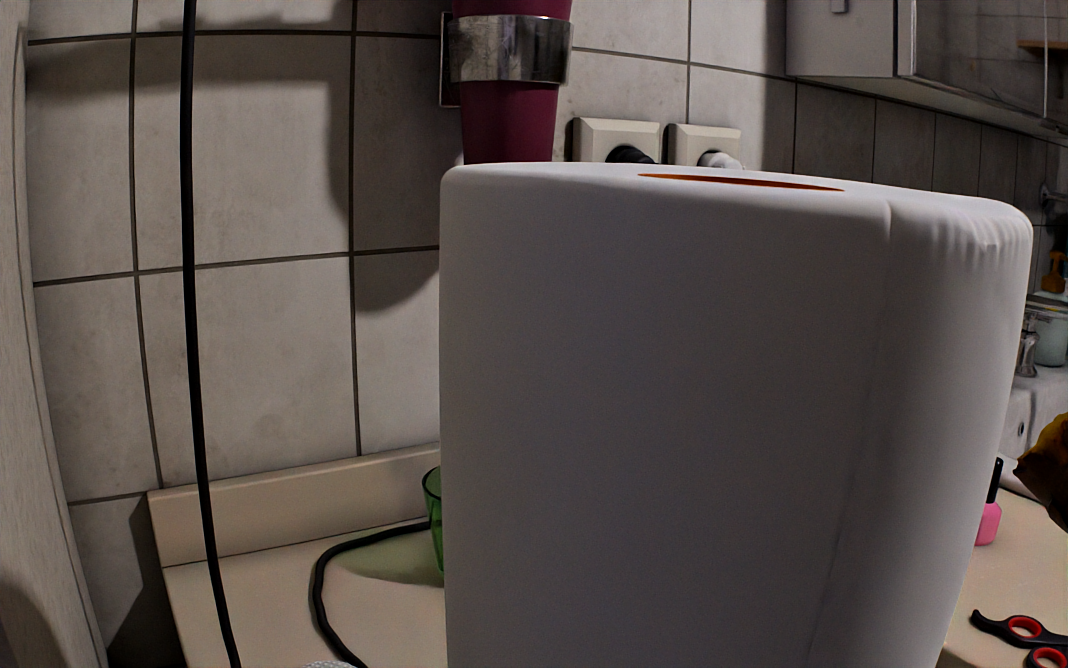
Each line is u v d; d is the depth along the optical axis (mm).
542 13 449
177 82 435
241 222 480
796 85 729
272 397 518
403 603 471
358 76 500
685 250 106
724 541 114
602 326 115
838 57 655
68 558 390
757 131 710
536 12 447
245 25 449
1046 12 738
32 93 384
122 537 475
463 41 456
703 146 653
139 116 427
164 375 473
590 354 117
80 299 431
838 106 770
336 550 522
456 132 549
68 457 444
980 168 980
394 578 500
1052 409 905
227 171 467
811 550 113
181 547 485
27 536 260
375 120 514
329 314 528
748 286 105
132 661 493
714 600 117
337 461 550
